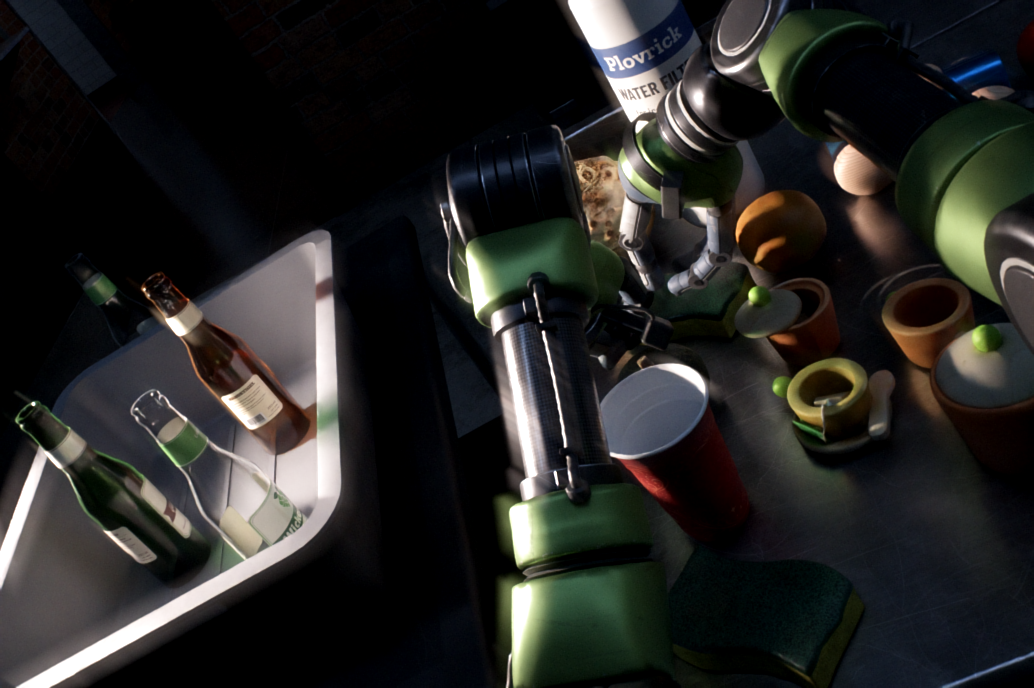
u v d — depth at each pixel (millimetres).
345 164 3873
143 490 981
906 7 995
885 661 578
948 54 979
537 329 593
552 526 554
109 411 1229
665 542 725
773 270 847
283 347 1209
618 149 1058
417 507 918
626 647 513
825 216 898
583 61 3388
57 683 779
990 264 411
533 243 609
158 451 1252
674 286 852
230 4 3543
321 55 3651
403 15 3591
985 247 406
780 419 752
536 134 634
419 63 3683
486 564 1366
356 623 831
